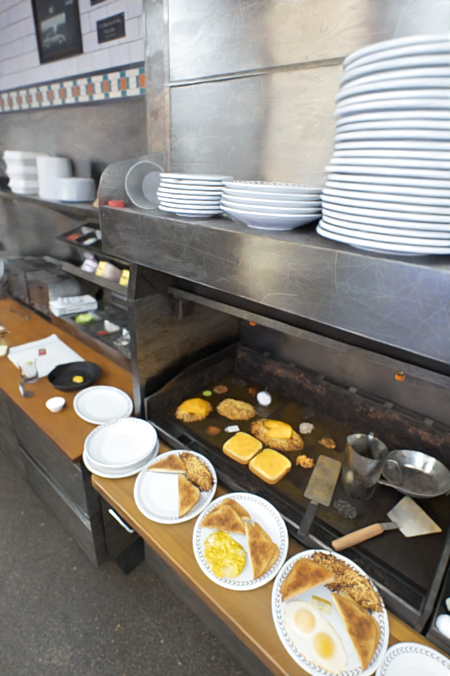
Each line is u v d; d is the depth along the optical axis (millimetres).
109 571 1732
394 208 486
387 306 548
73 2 1761
